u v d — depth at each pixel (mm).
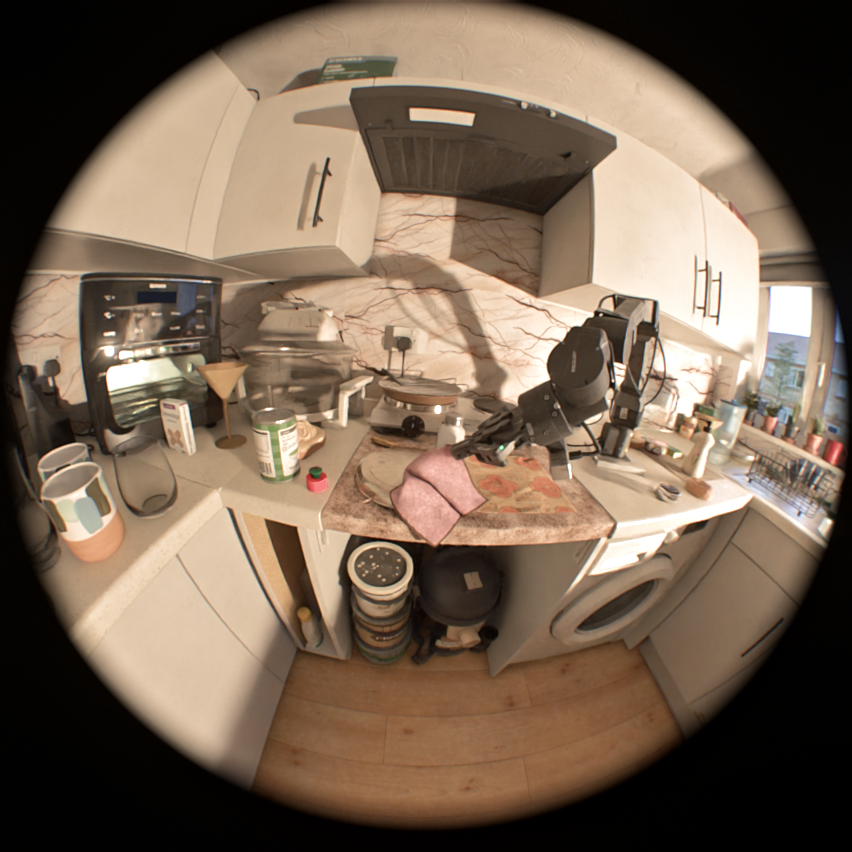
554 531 331
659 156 321
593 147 297
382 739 372
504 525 335
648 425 930
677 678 313
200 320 396
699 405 896
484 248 743
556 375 218
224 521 353
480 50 276
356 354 857
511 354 852
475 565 690
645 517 335
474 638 569
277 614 521
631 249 440
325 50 254
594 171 378
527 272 763
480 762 293
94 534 107
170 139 163
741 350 491
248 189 399
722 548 413
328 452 490
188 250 367
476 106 271
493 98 252
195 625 219
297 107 319
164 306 311
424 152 451
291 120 335
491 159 447
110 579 102
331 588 493
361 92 247
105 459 261
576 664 617
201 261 442
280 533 513
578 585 486
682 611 465
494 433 317
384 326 828
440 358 860
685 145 327
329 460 460
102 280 177
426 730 417
